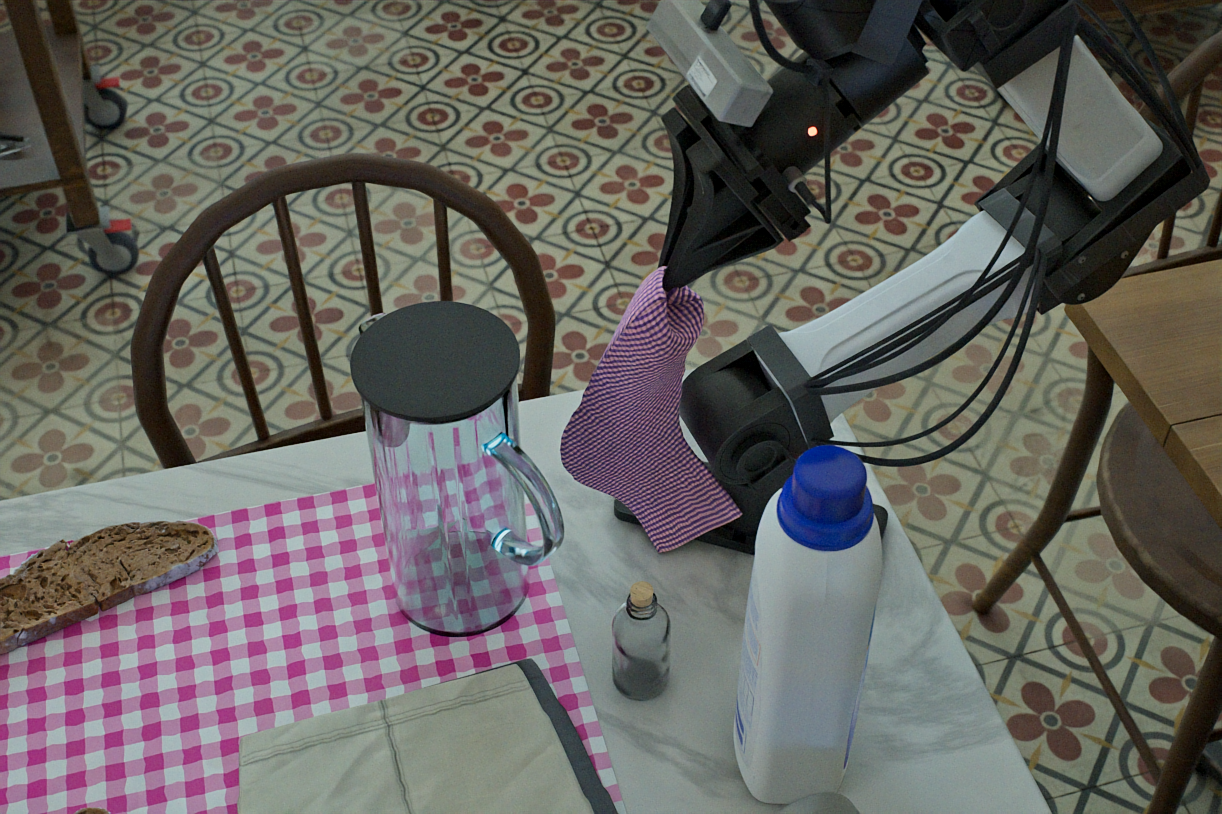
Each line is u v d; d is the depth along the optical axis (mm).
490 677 1040
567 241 2565
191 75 2927
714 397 1044
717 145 856
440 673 1051
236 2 3117
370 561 1122
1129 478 1566
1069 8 868
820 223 2597
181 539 1120
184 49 2992
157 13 3089
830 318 1056
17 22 2148
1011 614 2011
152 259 2535
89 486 1176
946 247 1058
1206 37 3014
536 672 1046
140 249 2554
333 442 1208
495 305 2450
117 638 1072
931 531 2113
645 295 931
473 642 1070
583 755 1000
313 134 2786
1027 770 998
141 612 1088
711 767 999
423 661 1058
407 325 968
